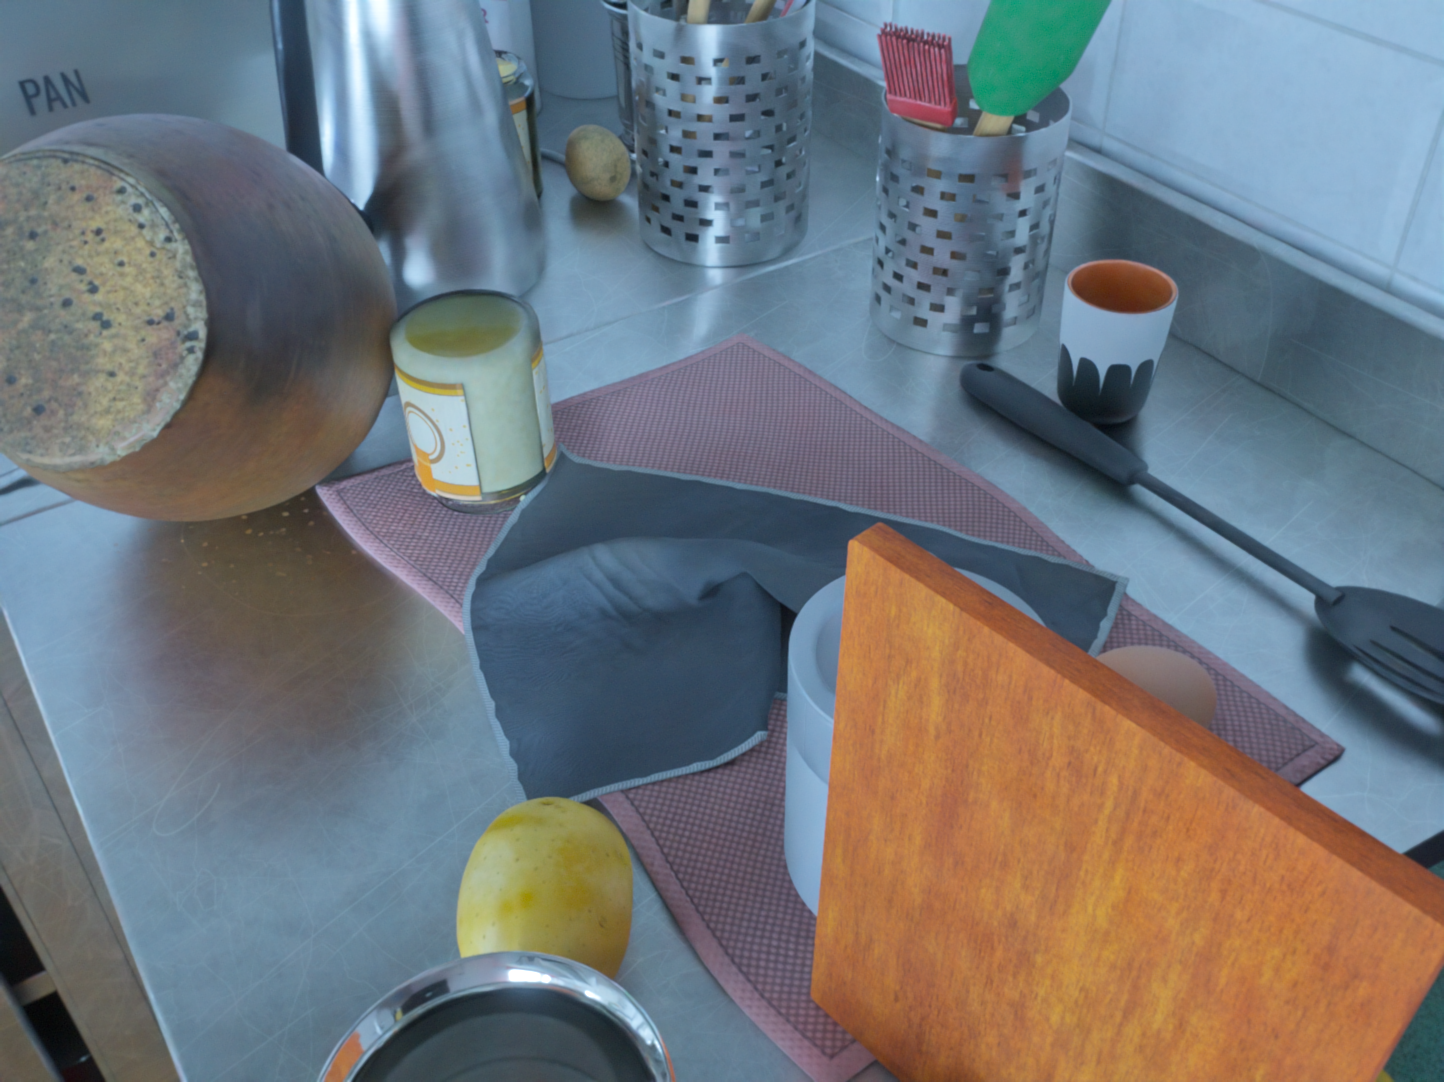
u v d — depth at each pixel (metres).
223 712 0.587
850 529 0.672
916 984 0.417
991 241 0.749
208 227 0.543
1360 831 0.277
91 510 0.694
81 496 0.589
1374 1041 0.287
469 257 0.810
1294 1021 0.302
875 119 0.974
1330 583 0.642
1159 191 0.786
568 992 0.369
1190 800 0.296
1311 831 0.277
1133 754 0.302
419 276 0.807
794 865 0.491
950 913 0.386
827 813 0.412
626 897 0.470
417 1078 0.374
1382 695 0.587
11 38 0.845
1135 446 0.726
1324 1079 0.303
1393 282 0.710
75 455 0.540
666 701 0.584
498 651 0.607
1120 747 0.305
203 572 0.657
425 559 0.658
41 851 0.850
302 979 0.488
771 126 0.829
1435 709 0.581
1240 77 0.741
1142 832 0.311
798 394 0.762
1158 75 0.786
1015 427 0.740
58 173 0.531
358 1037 0.354
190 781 0.558
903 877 0.396
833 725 0.388
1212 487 0.699
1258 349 0.762
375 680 0.601
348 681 0.600
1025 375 0.779
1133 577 0.647
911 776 0.370
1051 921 0.352
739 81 0.875
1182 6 0.756
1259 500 0.690
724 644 0.595
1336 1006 0.290
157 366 0.534
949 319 0.780
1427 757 0.561
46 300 0.536
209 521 0.687
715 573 0.602
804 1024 0.469
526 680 0.593
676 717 0.577
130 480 0.566
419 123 0.767
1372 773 0.555
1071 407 0.736
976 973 0.389
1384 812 0.539
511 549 0.663
